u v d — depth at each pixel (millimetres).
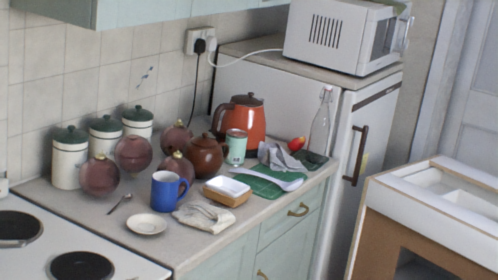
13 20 1740
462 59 3272
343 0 2449
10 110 1820
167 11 1802
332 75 2441
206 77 2650
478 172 2638
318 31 2471
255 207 2001
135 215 1812
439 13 3006
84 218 1792
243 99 2349
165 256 1671
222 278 1956
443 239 2227
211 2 1974
